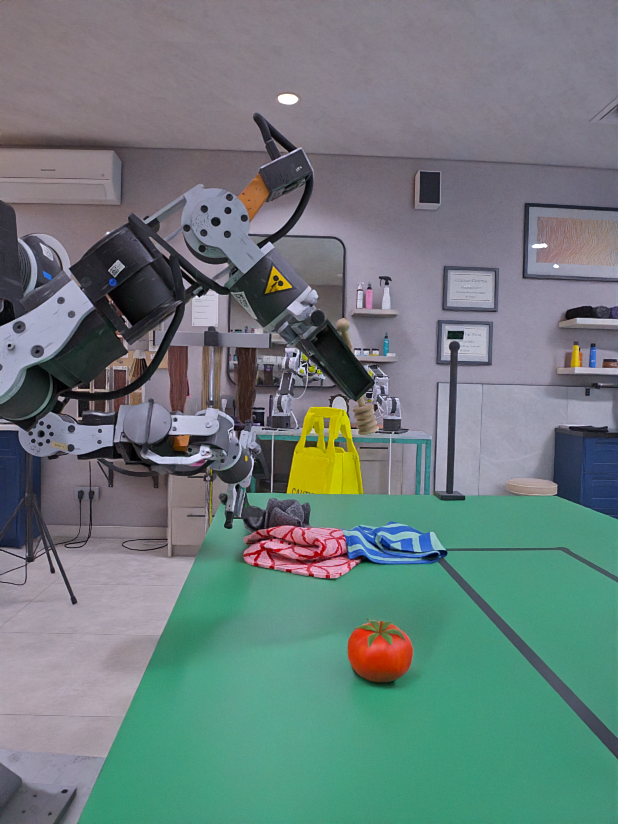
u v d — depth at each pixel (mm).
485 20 2345
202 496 3411
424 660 546
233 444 833
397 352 3867
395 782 371
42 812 711
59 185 3556
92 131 3502
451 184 3836
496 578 794
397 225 3832
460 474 3908
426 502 1331
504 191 3853
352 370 531
